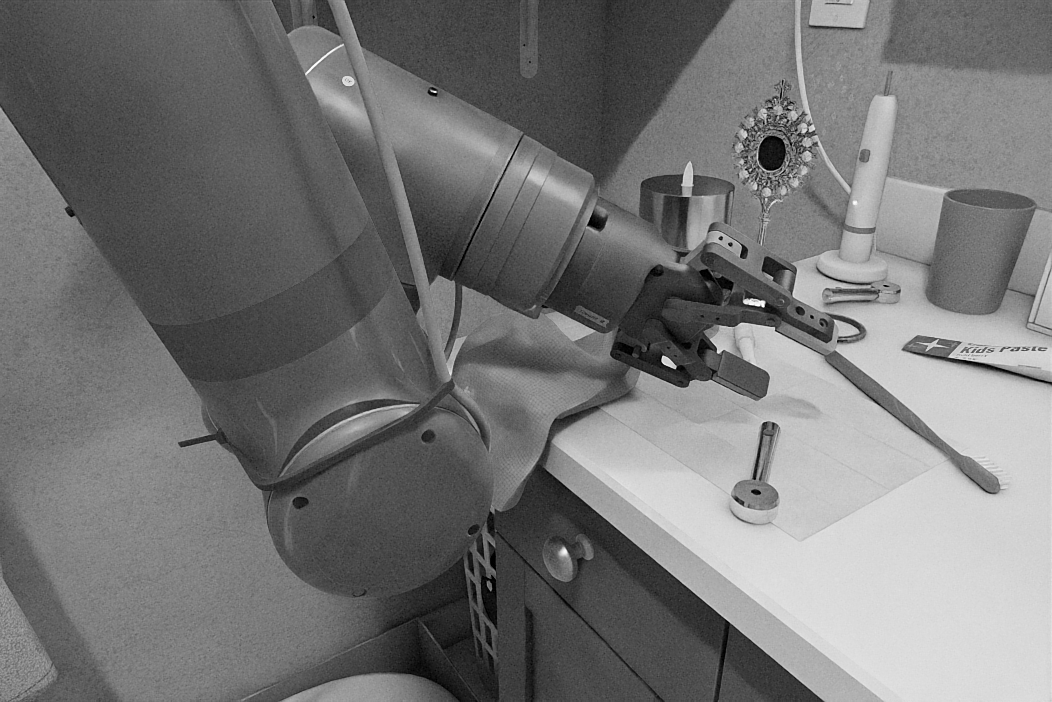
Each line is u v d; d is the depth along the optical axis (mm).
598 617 593
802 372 604
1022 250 738
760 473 461
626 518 472
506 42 1081
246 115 258
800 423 537
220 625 1174
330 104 417
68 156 250
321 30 440
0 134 802
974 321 691
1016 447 510
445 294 1179
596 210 457
